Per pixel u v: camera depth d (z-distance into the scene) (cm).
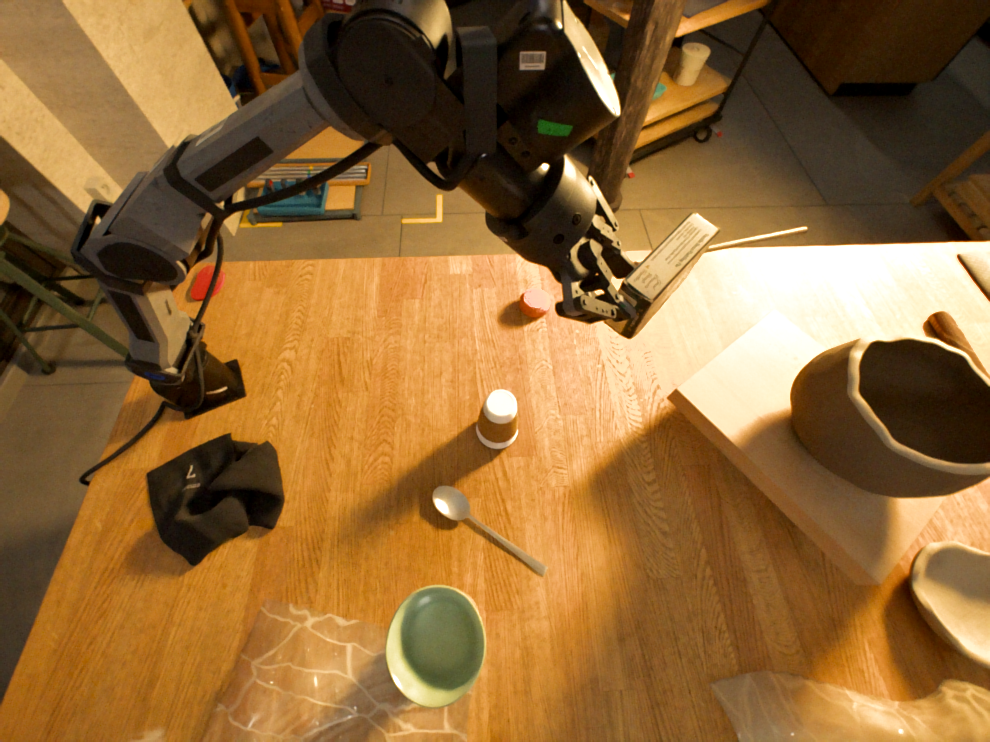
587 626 51.8
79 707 47.1
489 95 21.5
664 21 132.9
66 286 170.7
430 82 20.9
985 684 49.5
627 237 194.4
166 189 28.8
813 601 53.5
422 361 69.8
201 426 63.6
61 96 134.6
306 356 69.9
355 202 197.2
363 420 64.5
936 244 85.2
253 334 71.8
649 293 36.9
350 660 49.7
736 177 216.9
